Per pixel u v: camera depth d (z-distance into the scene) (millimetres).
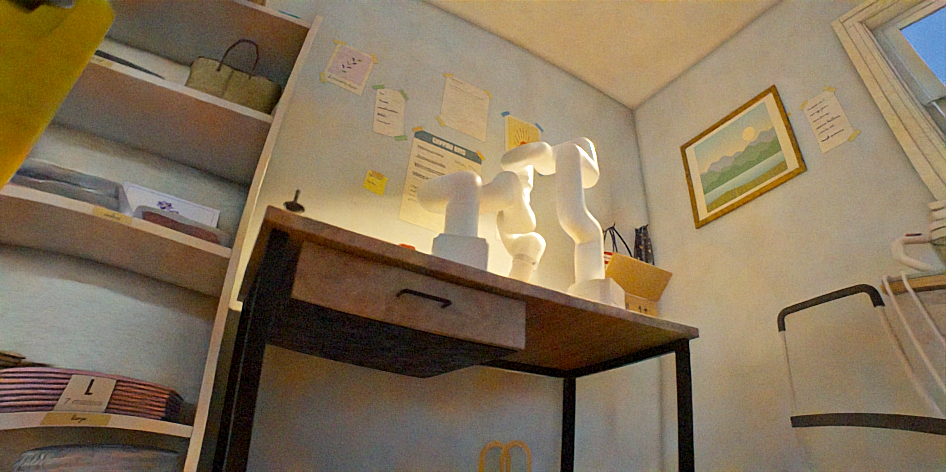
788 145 1769
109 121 1130
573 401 1668
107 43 1304
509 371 1679
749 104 1998
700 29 2201
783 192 1756
